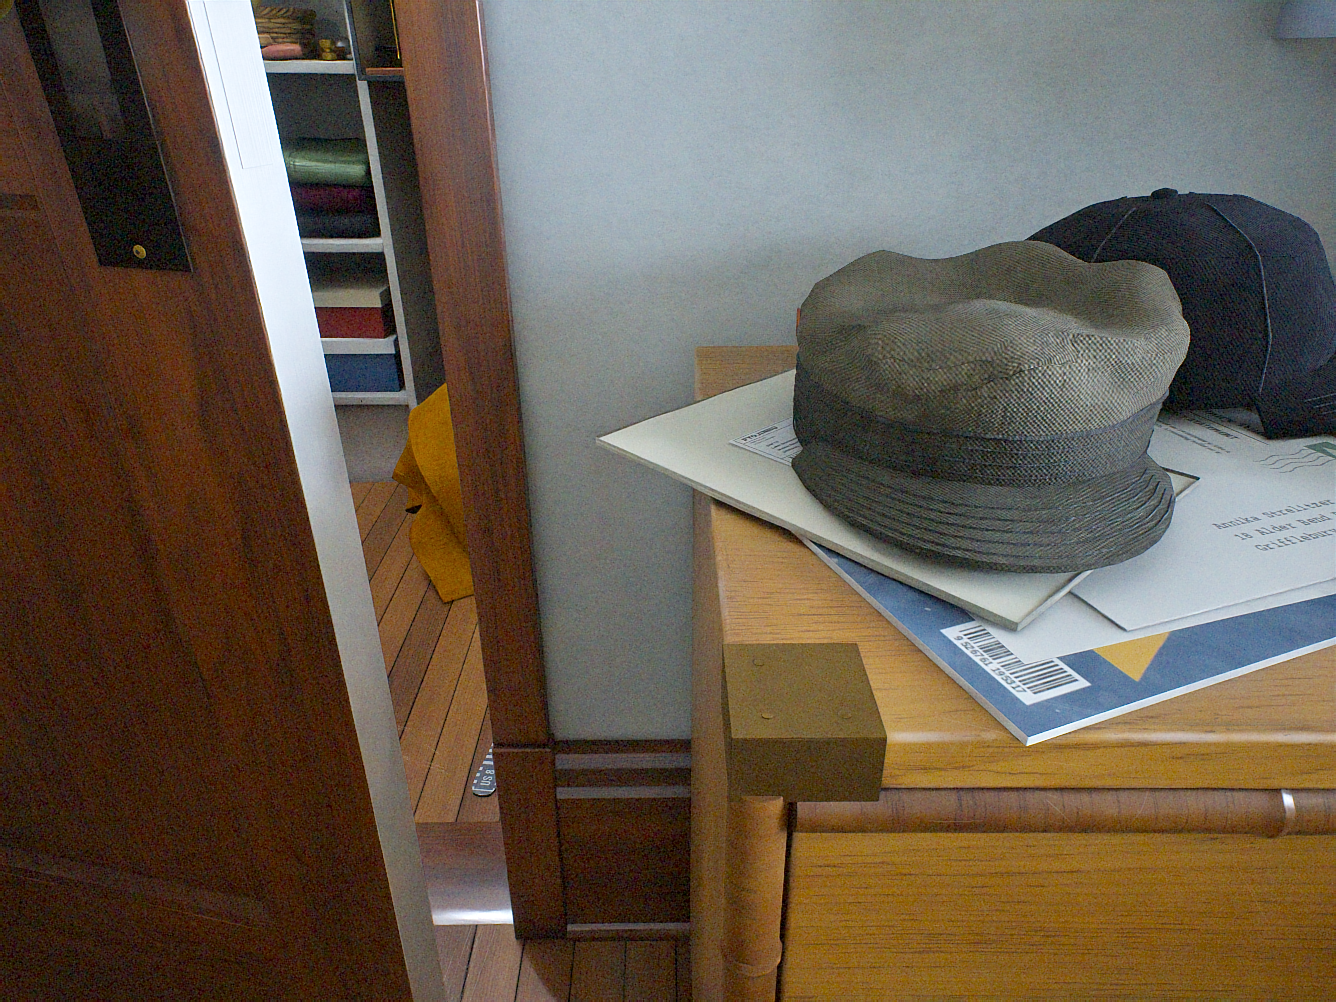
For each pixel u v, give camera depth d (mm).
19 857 789
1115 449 386
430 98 604
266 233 459
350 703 584
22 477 579
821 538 384
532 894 965
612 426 737
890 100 624
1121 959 352
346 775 617
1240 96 626
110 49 414
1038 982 358
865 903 336
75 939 814
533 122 628
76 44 417
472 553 772
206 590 567
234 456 510
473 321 675
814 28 603
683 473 443
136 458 529
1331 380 491
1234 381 487
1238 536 390
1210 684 309
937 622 336
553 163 641
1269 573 363
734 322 697
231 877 733
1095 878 330
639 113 626
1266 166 648
